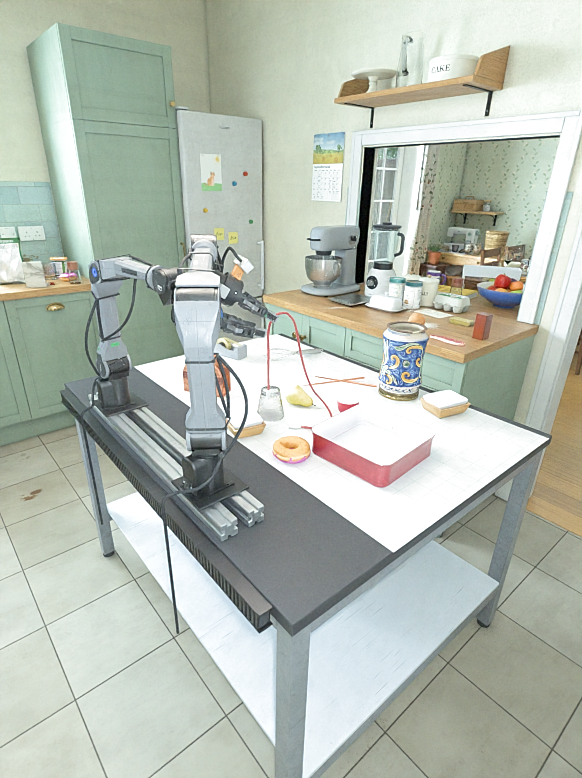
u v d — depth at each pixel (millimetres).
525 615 1701
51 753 1267
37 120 2749
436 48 2036
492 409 1974
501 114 1903
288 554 888
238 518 982
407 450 1240
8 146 2700
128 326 2908
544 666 1520
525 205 5253
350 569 856
